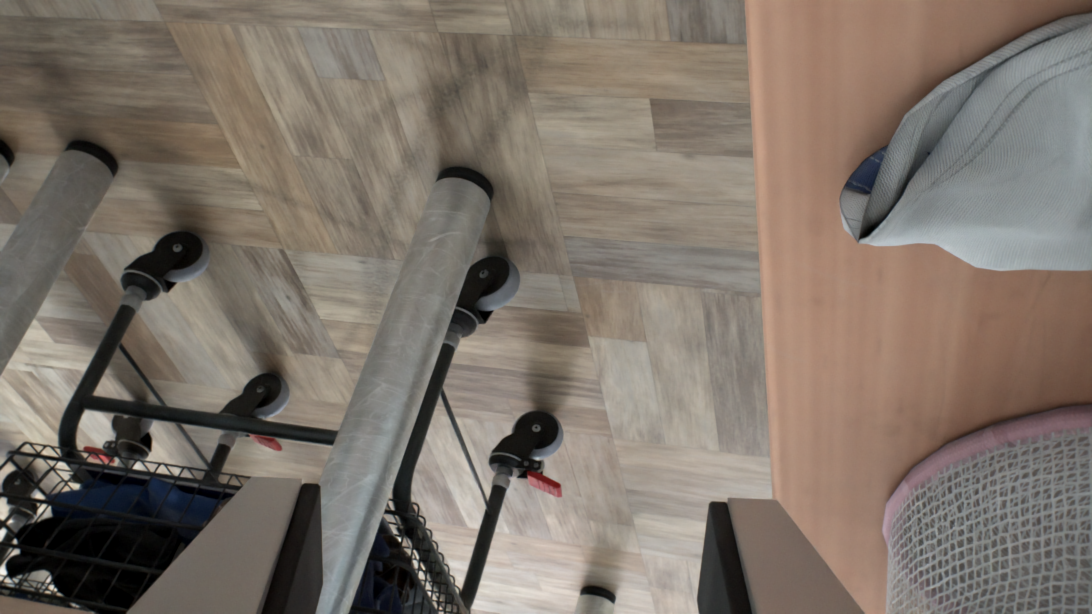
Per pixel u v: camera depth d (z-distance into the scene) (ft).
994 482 1.215
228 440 7.249
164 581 0.387
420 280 5.150
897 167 0.864
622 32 4.651
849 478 1.275
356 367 7.196
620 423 6.987
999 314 1.009
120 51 5.433
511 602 9.587
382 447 4.741
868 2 0.793
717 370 6.323
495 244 5.912
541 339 6.484
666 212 5.424
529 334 6.473
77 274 7.103
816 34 0.824
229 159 5.875
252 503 0.430
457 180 5.451
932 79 0.831
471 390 7.091
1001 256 0.903
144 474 5.470
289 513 0.425
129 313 6.163
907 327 1.052
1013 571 1.350
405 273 5.206
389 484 4.742
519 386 6.926
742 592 0.402
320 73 5.237
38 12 5.355
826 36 0.823
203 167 5.977
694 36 4.583
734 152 5.023
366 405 4.822
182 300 7.055
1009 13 0.774
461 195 5.408
